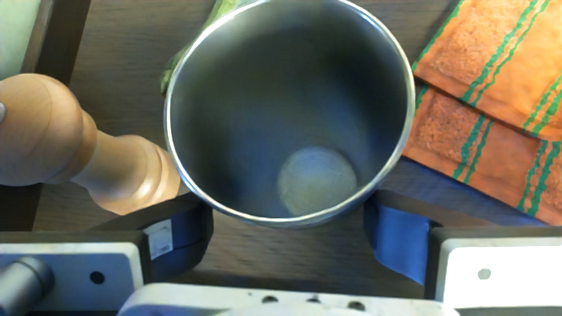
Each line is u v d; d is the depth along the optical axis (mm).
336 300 56
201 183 130
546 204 235
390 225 122
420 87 276
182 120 142
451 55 270
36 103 172
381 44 132
